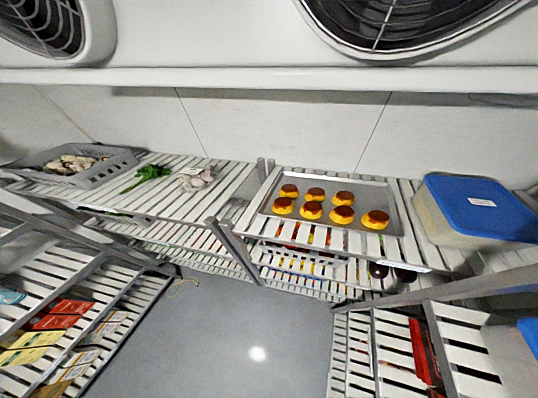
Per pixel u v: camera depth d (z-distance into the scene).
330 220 0.578
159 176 0.784
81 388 1.027
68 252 0.954
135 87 0.702
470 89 0.220
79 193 0.718
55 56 0.300
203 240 0.955
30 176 0.735
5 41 0.335
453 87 0.222
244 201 1.215
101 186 0.753
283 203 0.584
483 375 0.532
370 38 0.192
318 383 1.142
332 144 0.712
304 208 0.568
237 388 1.132
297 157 0.809
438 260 0.464
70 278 0.848
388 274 0.793
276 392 1.116
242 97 0.637
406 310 0.990
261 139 0.772
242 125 0.735
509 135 0.544
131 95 0.738
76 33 0.278
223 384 1.147
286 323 1.396
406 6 0.168
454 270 0.443
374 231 0.540
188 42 0.269
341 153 0.737
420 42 0.213
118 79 0.318
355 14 0.180
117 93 0.745
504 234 0.391
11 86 0.756
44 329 0.893
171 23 0.254
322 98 0.579
